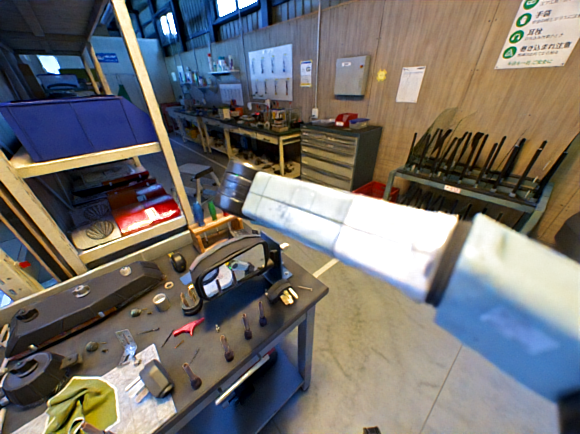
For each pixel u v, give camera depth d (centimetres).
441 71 194.4
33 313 61.8
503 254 13.1
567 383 11.9
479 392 117.6
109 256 87.4
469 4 167.7
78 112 67.5
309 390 121.1
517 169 181.5
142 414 48.4
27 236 66.8
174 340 62.3
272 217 24.3
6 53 157.9
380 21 214.9
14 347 57.1
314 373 127.9
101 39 579.0
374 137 248.3
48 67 879.9
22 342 57.7
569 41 141.8
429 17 187.3
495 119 180.2
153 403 49.9
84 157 71.0
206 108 583.7
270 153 400.2
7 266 66.7
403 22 201.7
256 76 381.8
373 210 18.0
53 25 110.4
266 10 315.5
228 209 29.3
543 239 185.6
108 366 57.2
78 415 46.3
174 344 61.3
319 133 263.8
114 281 72.0
